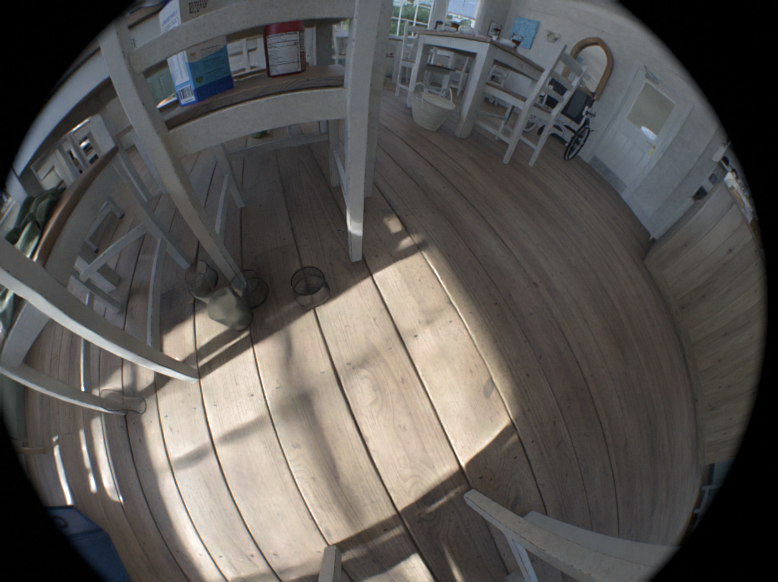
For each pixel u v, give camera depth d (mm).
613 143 1390
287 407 427
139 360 250
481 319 565
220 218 449
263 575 210
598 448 392
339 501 344
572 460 384
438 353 514
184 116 178
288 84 213
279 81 206
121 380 364
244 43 615
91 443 222
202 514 264
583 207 1047
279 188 750
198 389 412
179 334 463
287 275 573
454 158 995
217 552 215
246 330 495
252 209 687
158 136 160
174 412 371
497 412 455
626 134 1110
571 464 379
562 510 309
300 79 213
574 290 662
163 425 349
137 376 384
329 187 771
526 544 147
